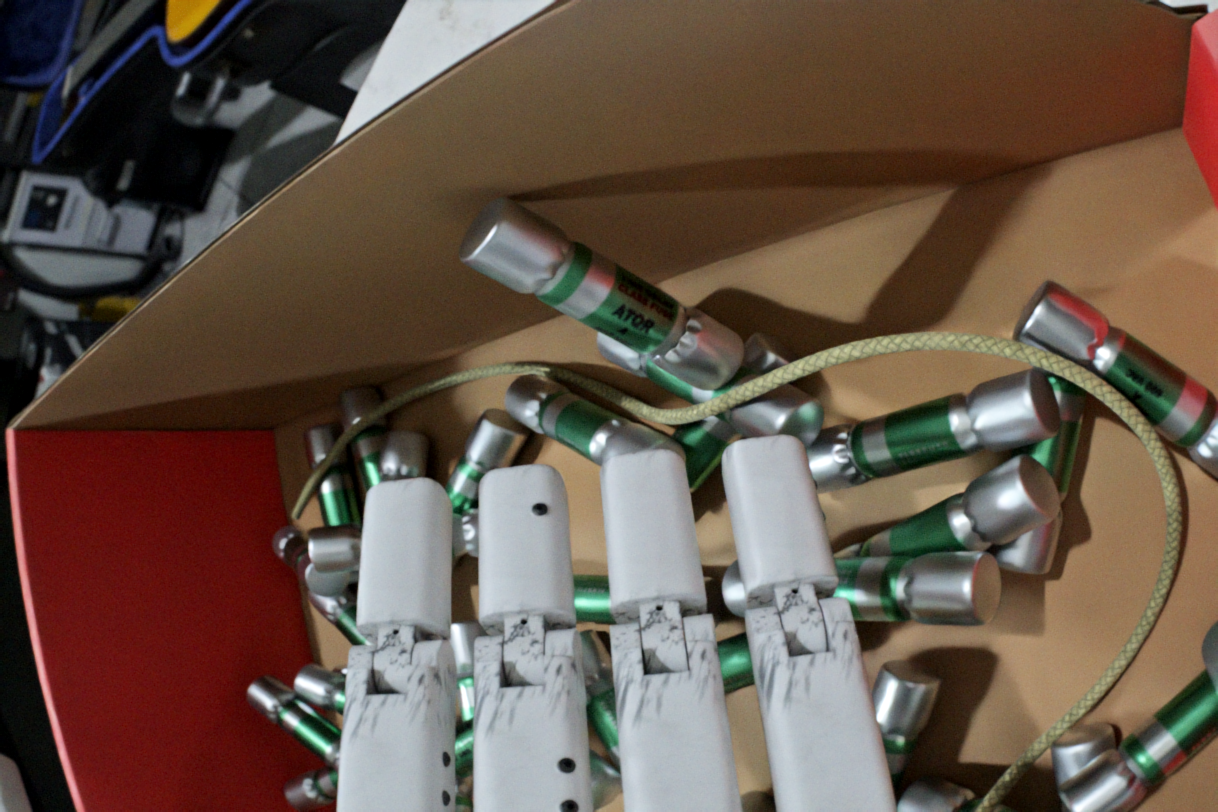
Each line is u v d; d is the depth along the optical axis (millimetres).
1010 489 126
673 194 143
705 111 113
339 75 785
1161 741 114
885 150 134
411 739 110
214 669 244
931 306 159
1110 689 138
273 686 237
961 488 157
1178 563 131
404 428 246
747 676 171
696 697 110
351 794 104
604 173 129
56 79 1023
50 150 969
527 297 191
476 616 230
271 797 246
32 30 910
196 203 1718
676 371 150
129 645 221
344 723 113
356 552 204
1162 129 127
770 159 133
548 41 88
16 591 1418
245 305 154
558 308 138
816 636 117
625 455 138
